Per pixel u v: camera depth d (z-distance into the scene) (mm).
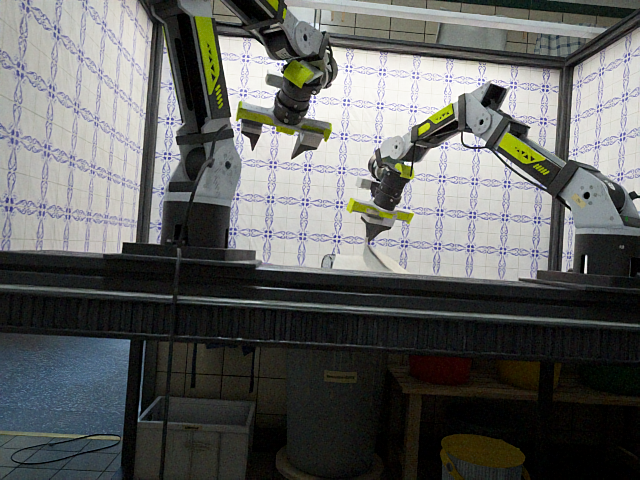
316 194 1494
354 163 1504
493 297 663
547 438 1498
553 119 1556
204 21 655
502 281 779
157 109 1450
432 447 2107
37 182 839
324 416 1669
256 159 1481
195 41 655
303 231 1489
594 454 2142
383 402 2103
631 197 759
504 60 1517
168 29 678
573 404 2145
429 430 2111
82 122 1003
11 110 746
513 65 1548
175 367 2061
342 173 1501
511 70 1547
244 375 2075
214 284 628
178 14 654
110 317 579
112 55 1140
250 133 950
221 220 680
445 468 1588
